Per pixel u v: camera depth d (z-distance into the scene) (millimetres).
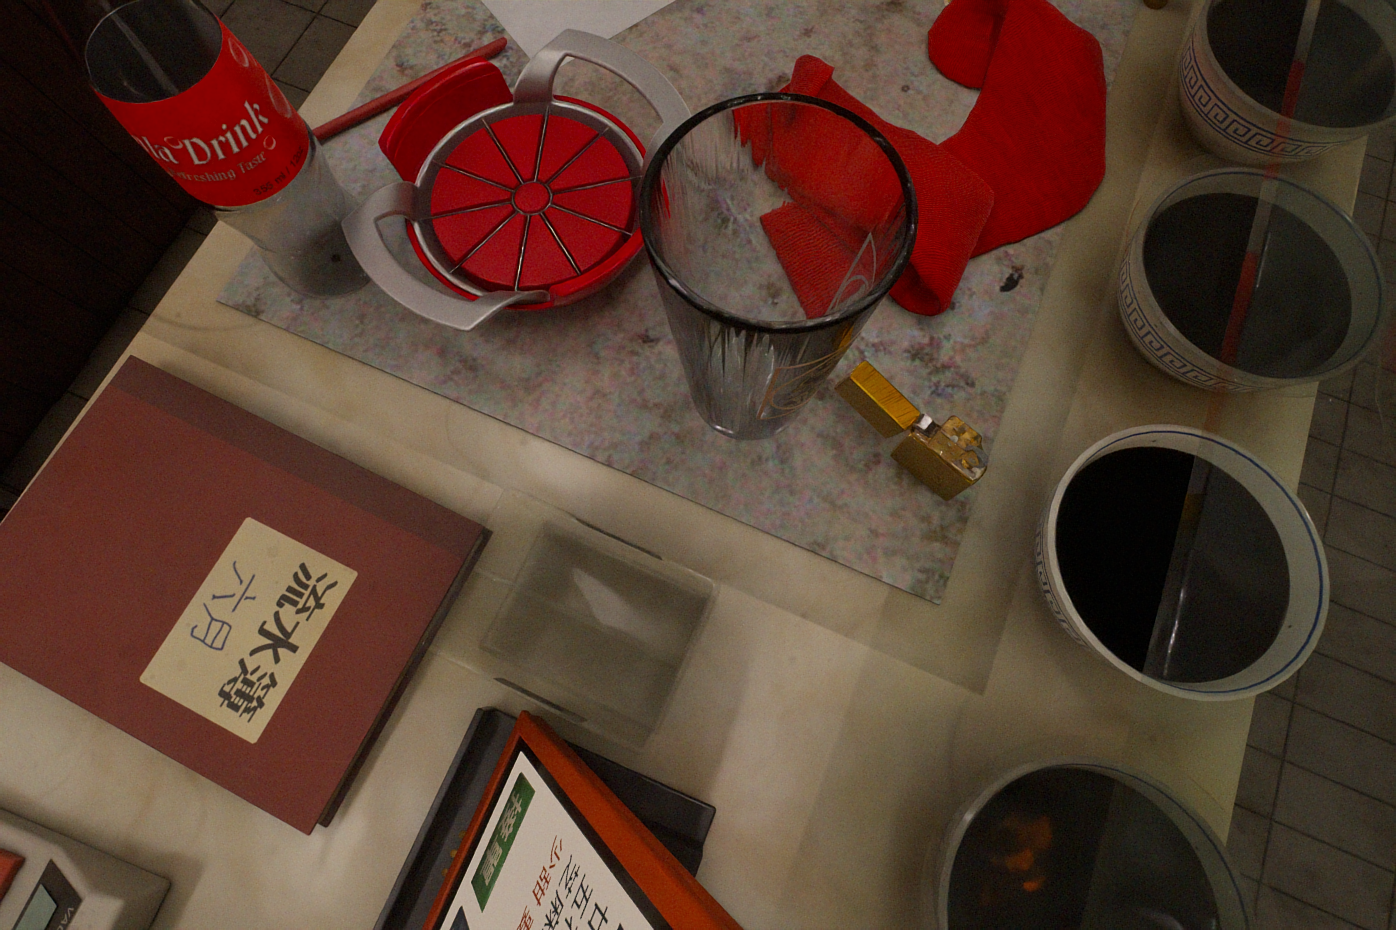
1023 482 348
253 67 265
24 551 322
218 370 364
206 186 278
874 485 345
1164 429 293
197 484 331
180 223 1415
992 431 353
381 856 301
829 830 304
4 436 1258
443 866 297
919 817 306
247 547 323
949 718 317
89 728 316
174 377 346
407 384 362
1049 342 369
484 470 349
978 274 377
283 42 1558
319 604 315
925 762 312
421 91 343
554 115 372
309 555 322
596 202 351
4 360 1206
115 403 342
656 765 312
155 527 325
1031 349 368
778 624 329
